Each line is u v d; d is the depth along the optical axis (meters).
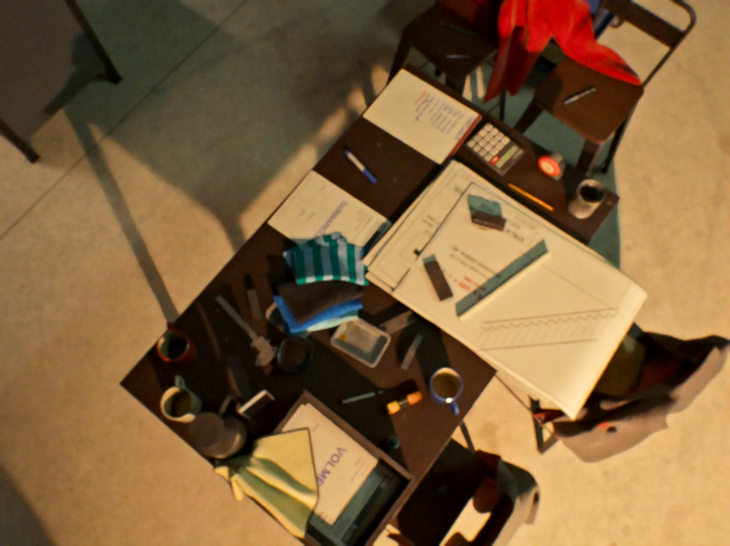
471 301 1.707
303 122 3.020
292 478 1.516
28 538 2.419
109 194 2.905
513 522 1.491
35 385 2.616
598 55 2.323
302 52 3.154
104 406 2.585
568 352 1.657
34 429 2.556
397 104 1.934
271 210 2.869
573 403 1.633
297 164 2.945
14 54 2.523
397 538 2.015
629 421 1.682
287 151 2.969
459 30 2.381
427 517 1.819
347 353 1.665
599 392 1.932
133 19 3.235
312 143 2.981
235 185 2.913
